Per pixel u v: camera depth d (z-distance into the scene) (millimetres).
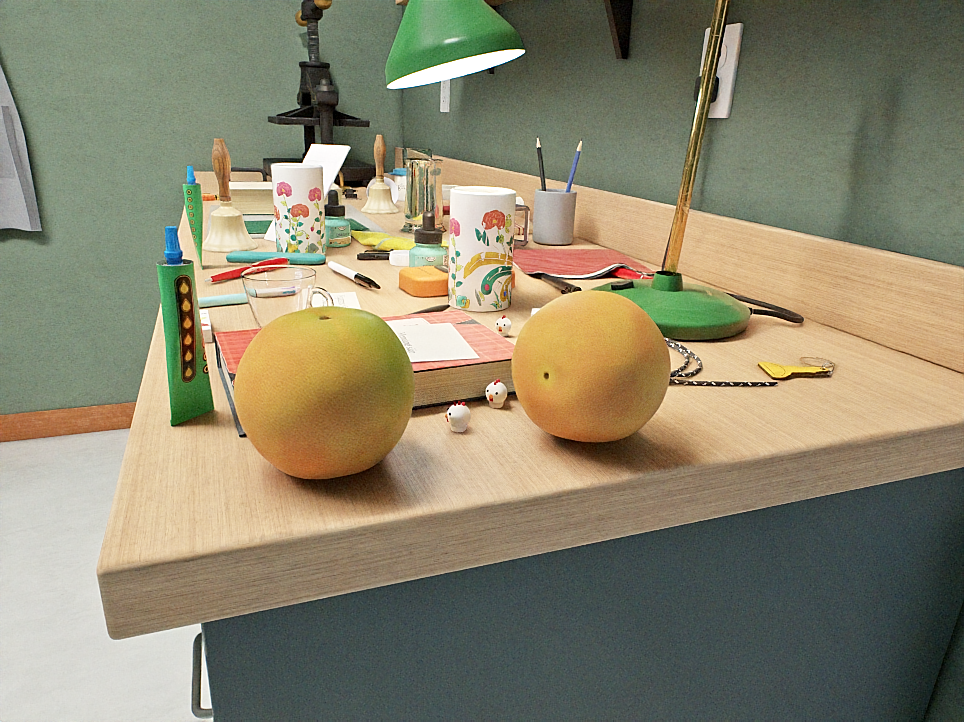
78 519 1903
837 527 533
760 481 454
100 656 1435
